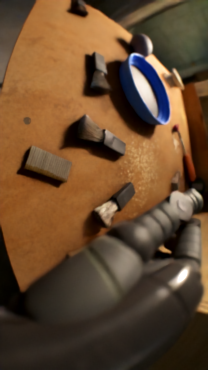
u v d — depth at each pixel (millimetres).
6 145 119
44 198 147
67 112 163
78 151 176
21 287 121
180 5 390
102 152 202
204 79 1469
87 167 185
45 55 133
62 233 161
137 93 214
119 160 226
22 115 127
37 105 137
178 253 51
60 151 159
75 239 173
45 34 125
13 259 120
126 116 240
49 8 114
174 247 60
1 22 524
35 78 130
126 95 234
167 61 1226
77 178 175
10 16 550
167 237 55
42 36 123
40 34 120
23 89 123
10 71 109
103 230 205
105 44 206
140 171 267
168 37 827
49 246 149
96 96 193
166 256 107
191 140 567
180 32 713
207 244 206
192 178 469
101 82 178
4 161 118
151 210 60
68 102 163
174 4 416
